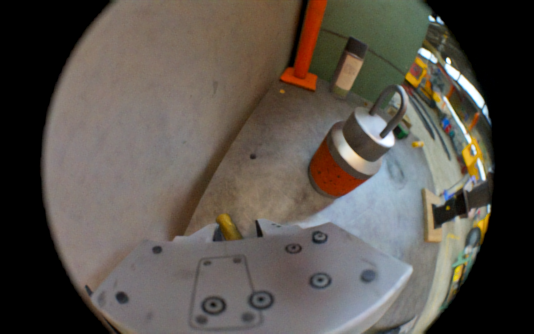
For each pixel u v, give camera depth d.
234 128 0.328
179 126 0.149
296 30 0.490
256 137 0.254
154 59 0.071
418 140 0.375
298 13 0.378
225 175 0.211
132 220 0.100
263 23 0.205
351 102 0.375
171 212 0.179
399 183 0.242
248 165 0.224
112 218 0.071
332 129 0.158
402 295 0.105
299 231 0.075
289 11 0.284
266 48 0.293
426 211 0.197
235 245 0.064
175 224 0.195
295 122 0.285
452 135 4.590
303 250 0.056
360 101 0.395
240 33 0.165
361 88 0.535
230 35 0.147
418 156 0.315
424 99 6.297
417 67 3.034
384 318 0.084
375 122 0.123
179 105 0.134
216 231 0.105
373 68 0.420
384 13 0.162
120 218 0.082
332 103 0.349
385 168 0.257
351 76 0.299
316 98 0.348
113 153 0.068
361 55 0.237
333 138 0.151
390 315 0.083
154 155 0.122
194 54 0.113
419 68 3.014
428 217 0.183
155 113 0.104
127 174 0.089
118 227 0.078
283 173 0.223
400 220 0.196
